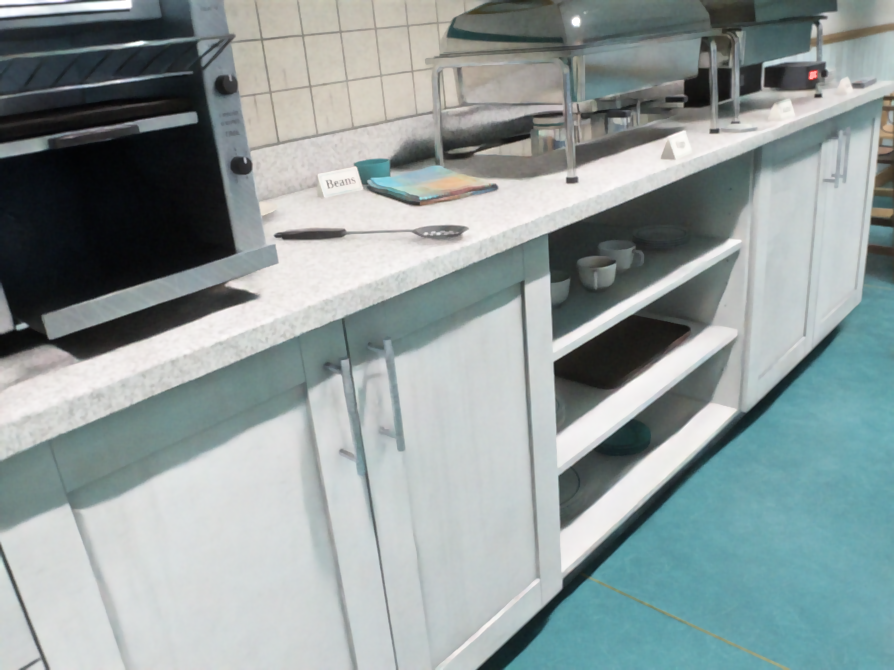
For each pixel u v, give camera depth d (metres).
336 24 1.595
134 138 1.095
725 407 2.166
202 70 0.917
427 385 1.146
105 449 0.785
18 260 0.924
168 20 0.930
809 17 2.099
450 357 1.172
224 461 0.906
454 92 1.890
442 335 1.149
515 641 1.576
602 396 1.779
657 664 1.484
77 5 0.859
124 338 0.852
